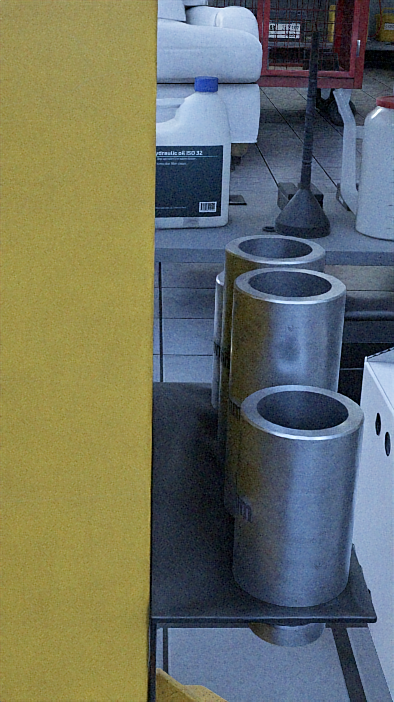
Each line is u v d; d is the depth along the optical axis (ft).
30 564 1.484
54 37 1.201
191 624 3.600
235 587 1.567
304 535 1.472
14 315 1.334
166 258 6.321
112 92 1.228
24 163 1.257
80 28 1.198
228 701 3.233
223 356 1.900
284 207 7.162
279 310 1.571
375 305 6.974
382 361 3.714
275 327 1.584
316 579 1.508
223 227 6.809
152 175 1.273
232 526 1.734
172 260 6.328
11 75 1.216
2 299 1.325
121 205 1.282
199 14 11.792
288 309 1.568
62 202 1.278
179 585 1.567
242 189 10.307
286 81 13.920
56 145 1.250
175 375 5.713
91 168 1.263
